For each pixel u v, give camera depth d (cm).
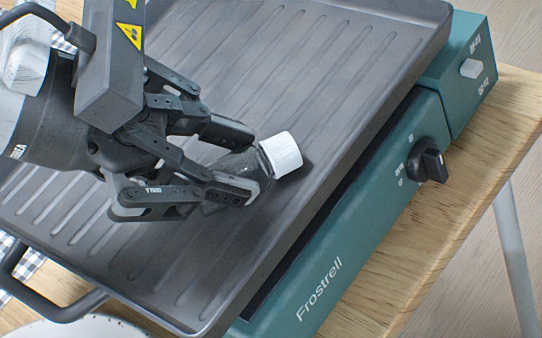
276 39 73.5
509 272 97.3
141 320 74.8
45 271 82.4
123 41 48.5
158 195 54.0
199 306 58.1
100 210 67.1
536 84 77.2
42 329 74.8
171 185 57.7
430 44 64.6
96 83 46.4
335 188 66.4
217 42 76.2
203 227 62.4
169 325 55.3
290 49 72.2
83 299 59.0
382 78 66.4
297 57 71.3
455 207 71.5
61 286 80.5
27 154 53.0
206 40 76.9
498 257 151.0
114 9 49.3
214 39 76.6
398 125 68.7
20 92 47.8
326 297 65.9
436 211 71.9
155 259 62.1
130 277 61.7
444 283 151.2
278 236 57.1
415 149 68.6
